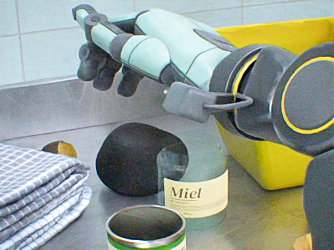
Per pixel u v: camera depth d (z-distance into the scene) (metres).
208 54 0.549
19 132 1.143
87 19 0.615
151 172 0.966
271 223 0.921
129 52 0.583
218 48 0.555
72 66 1.145
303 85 0.463
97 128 1.170
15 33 1.099
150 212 0.769
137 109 1.189
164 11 0.601
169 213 0.762
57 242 0.895
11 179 0.888
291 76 0.476
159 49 0.571
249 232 0.905
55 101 1.142
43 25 1.107
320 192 0.436
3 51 1.104
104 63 0.666
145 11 0.606
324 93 0.450
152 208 0.768
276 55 0.498
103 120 1.178
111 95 1.166
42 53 1.123
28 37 1.107
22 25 1.098
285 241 0.886
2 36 1.095
